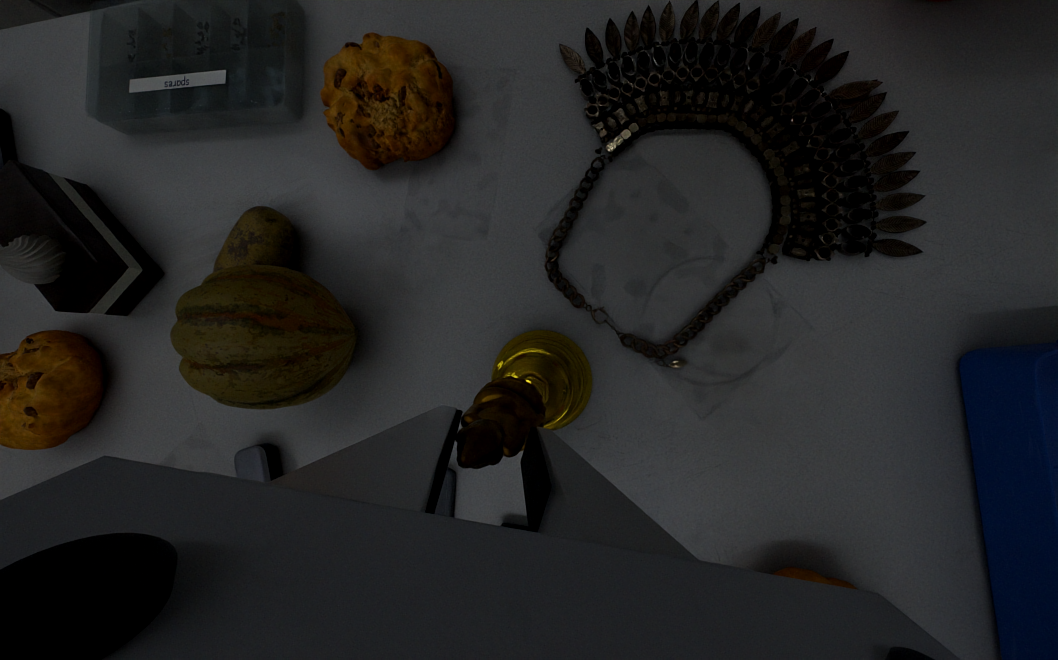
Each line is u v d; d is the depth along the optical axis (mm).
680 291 241
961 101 226
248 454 255
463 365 257
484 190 260
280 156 280
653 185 246
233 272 197
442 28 269
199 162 289
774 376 232
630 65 243
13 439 262
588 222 250
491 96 262
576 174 253
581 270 249
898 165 226
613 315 246
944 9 229
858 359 227
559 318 250
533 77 259
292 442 270
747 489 231
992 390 200
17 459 298
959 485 218
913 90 229
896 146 229
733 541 231
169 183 291
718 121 238
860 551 222
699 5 247
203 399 280
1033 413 182
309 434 268
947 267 223
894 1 233
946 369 221
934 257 224
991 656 212
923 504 219
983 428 206
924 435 221
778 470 230
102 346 292
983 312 220
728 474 233
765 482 230
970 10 227
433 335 260
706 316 239
